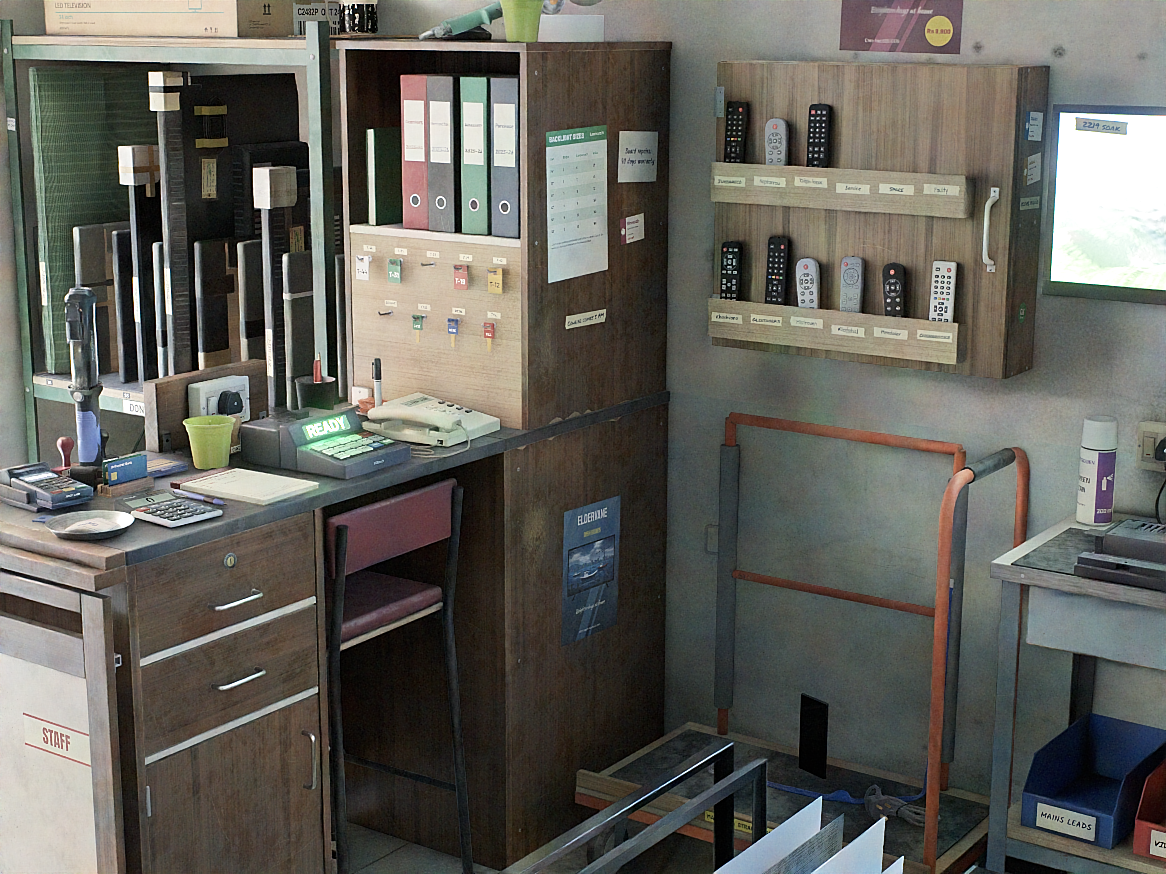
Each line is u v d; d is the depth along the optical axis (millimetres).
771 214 3700
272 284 4124
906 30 3627
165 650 2945
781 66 3628
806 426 3803
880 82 3515
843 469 3884
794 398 3921
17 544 2928
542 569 3779
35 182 4455
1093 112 3258
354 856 3891
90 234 4477
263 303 4213
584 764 4007
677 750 3956
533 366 3672
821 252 3651
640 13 3969
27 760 2994
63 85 4425
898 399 3782
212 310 4275
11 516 3036
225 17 4021
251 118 4381
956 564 3654
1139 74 3386
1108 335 3506
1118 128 3239
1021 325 3524
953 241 3488
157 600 2914
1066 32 3449
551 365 3723
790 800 3705
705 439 4068
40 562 2866
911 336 3520
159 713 2949
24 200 4542
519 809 3822
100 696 2847
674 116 3966
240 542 3050
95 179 4515
